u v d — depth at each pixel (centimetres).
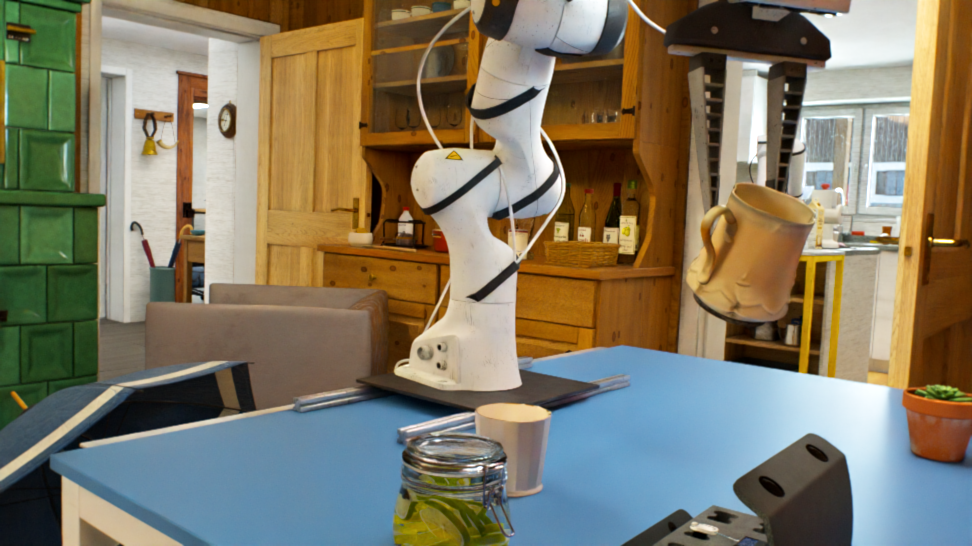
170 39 639.9
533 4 106.0
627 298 276.2
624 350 192.5
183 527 78.0
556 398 129.8
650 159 280.0
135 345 570.5
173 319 247.6
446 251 325.8
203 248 524.7
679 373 166.7
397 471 97.5
